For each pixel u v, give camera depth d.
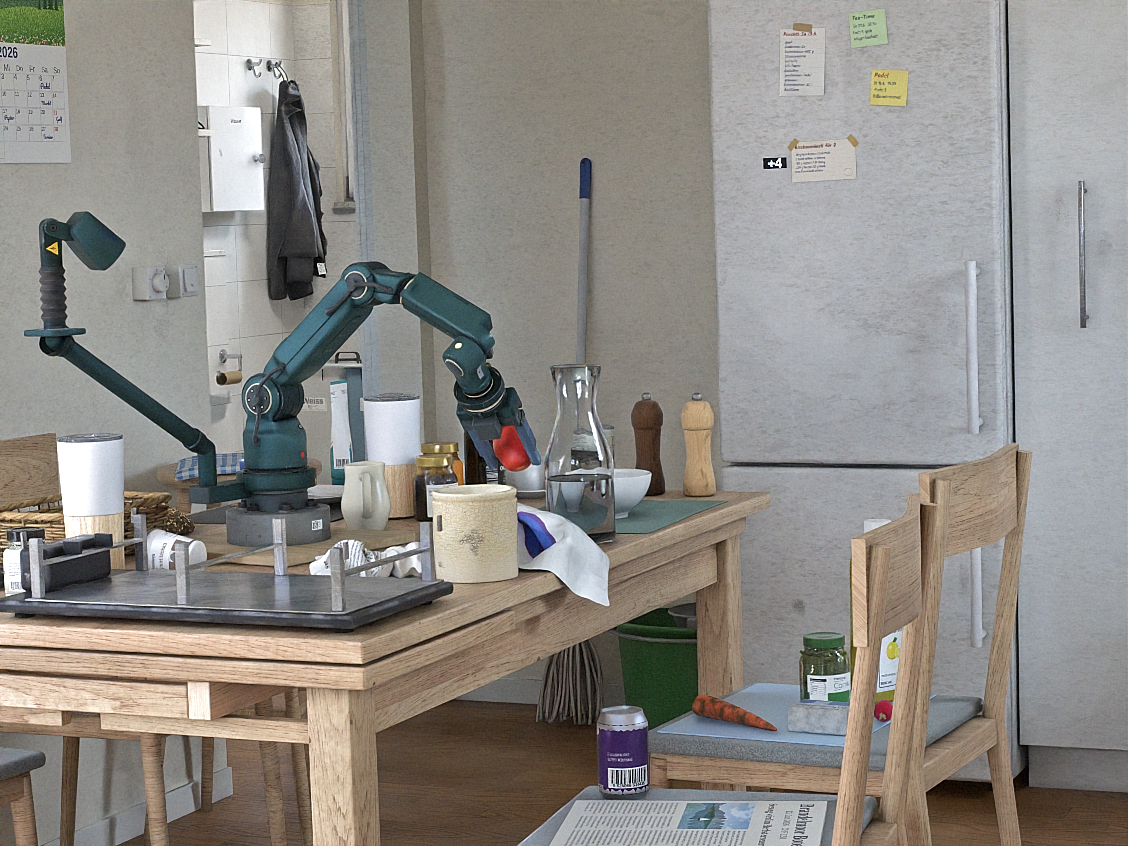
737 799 3.119
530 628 3.256
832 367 4.949
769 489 5.028
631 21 5.778
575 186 5.875
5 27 4.446
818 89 4.902
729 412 5.047
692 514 3.709
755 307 5.003
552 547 3.197
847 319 4.927
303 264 8.744
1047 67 4.807
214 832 4.864
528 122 5.909
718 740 3.466
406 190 5.980
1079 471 4.857
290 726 2.817
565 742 5.591
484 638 2.987
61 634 2.862
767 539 5.040
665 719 5.565
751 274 5.000
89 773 4.717
